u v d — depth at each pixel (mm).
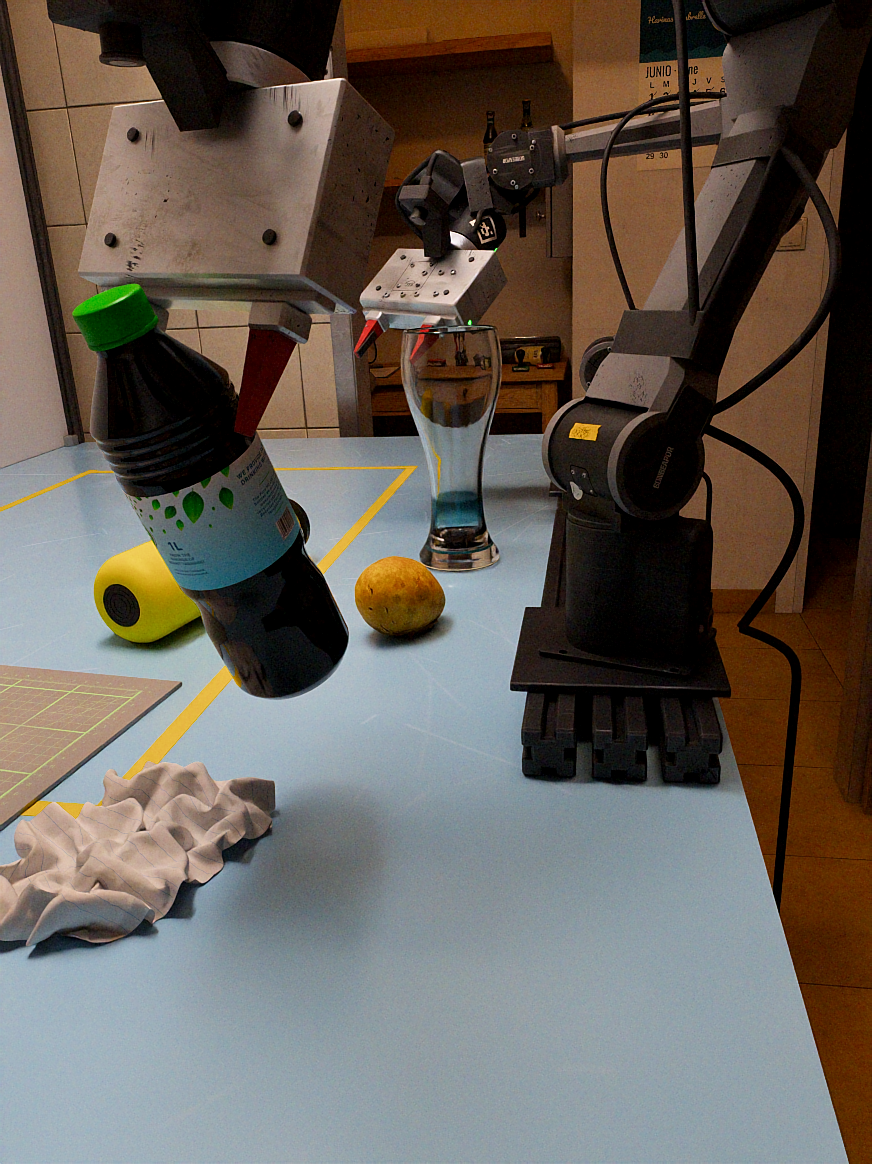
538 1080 316
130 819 469
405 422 3657
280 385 1790
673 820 458
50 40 1642
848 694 1879
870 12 481
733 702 2340
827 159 2463
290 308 364
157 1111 311
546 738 494
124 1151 297
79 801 501
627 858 430
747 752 2102
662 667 535
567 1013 343
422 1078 319
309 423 1807
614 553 530
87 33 1628
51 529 1067
